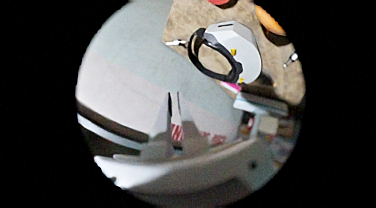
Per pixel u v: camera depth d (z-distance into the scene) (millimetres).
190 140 53
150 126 218
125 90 179
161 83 235
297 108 785
